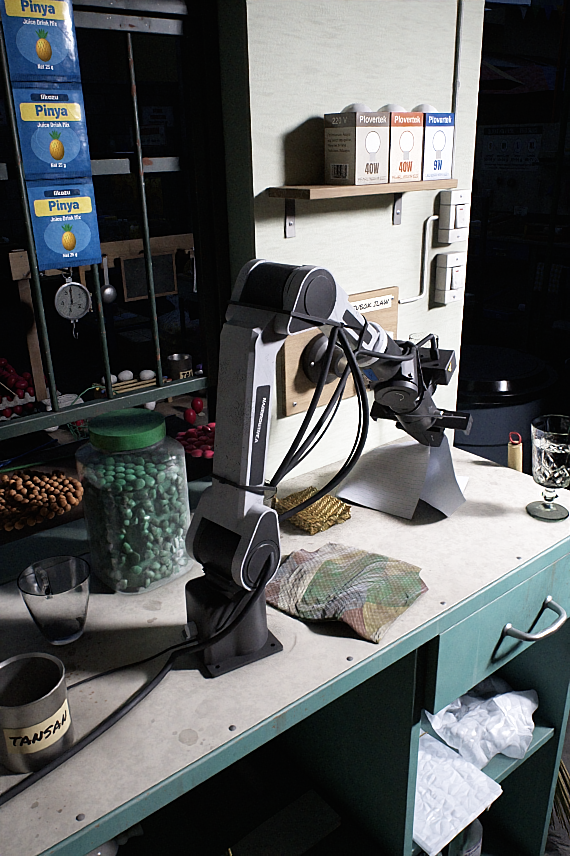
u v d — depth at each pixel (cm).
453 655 91.2
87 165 80.7
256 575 74.7
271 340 70.5
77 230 81.8
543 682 128.2
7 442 303.9
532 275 481.2
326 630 83.8
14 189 717.2
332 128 102.4
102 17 88.7
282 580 92.9
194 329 436.1
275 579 93.4
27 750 64.4
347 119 99.8
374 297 121.1
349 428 128.5
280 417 117.2
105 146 762.4
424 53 114.1
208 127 101.6
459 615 88.8
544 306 310.7
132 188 464.7
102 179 757.3
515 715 123.7
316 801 113.4
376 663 80.2
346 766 109.0
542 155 486.2
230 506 74.4
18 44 72.5
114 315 570.7
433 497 108.1
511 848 144.8
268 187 102.8
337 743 109.3
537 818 138.1
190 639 78.7
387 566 95.6
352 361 74.8
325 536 103.9
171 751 67.5
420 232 125.5
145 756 67.0
